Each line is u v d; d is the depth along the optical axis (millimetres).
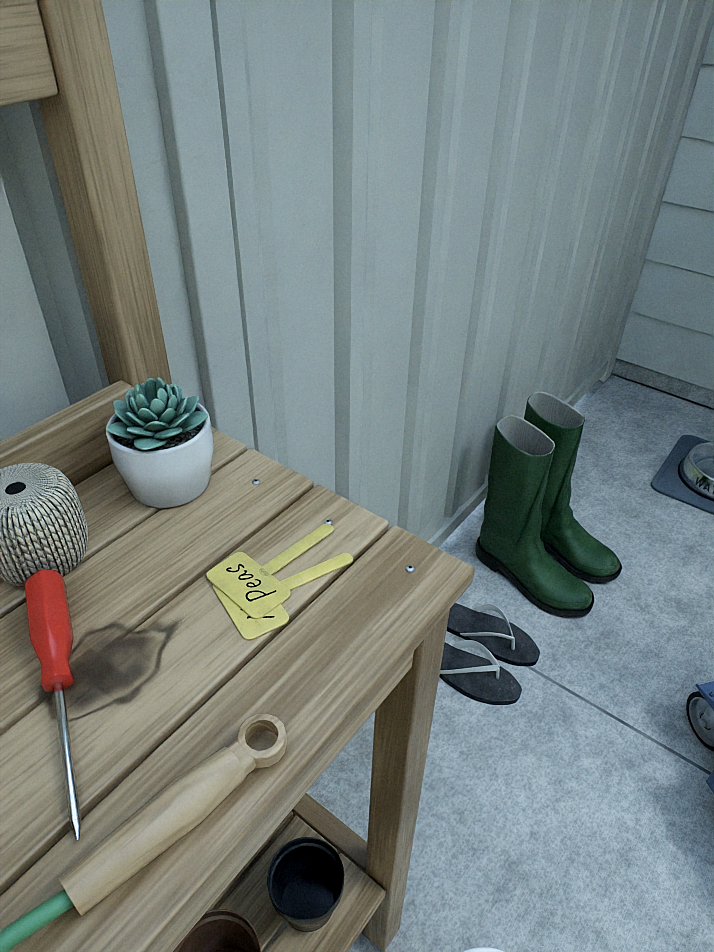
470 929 1050
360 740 1281
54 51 456
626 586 1573
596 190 1520
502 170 1139
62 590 485
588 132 1380
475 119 1010
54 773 409
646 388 2204
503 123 1086
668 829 1165
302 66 708
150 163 614
